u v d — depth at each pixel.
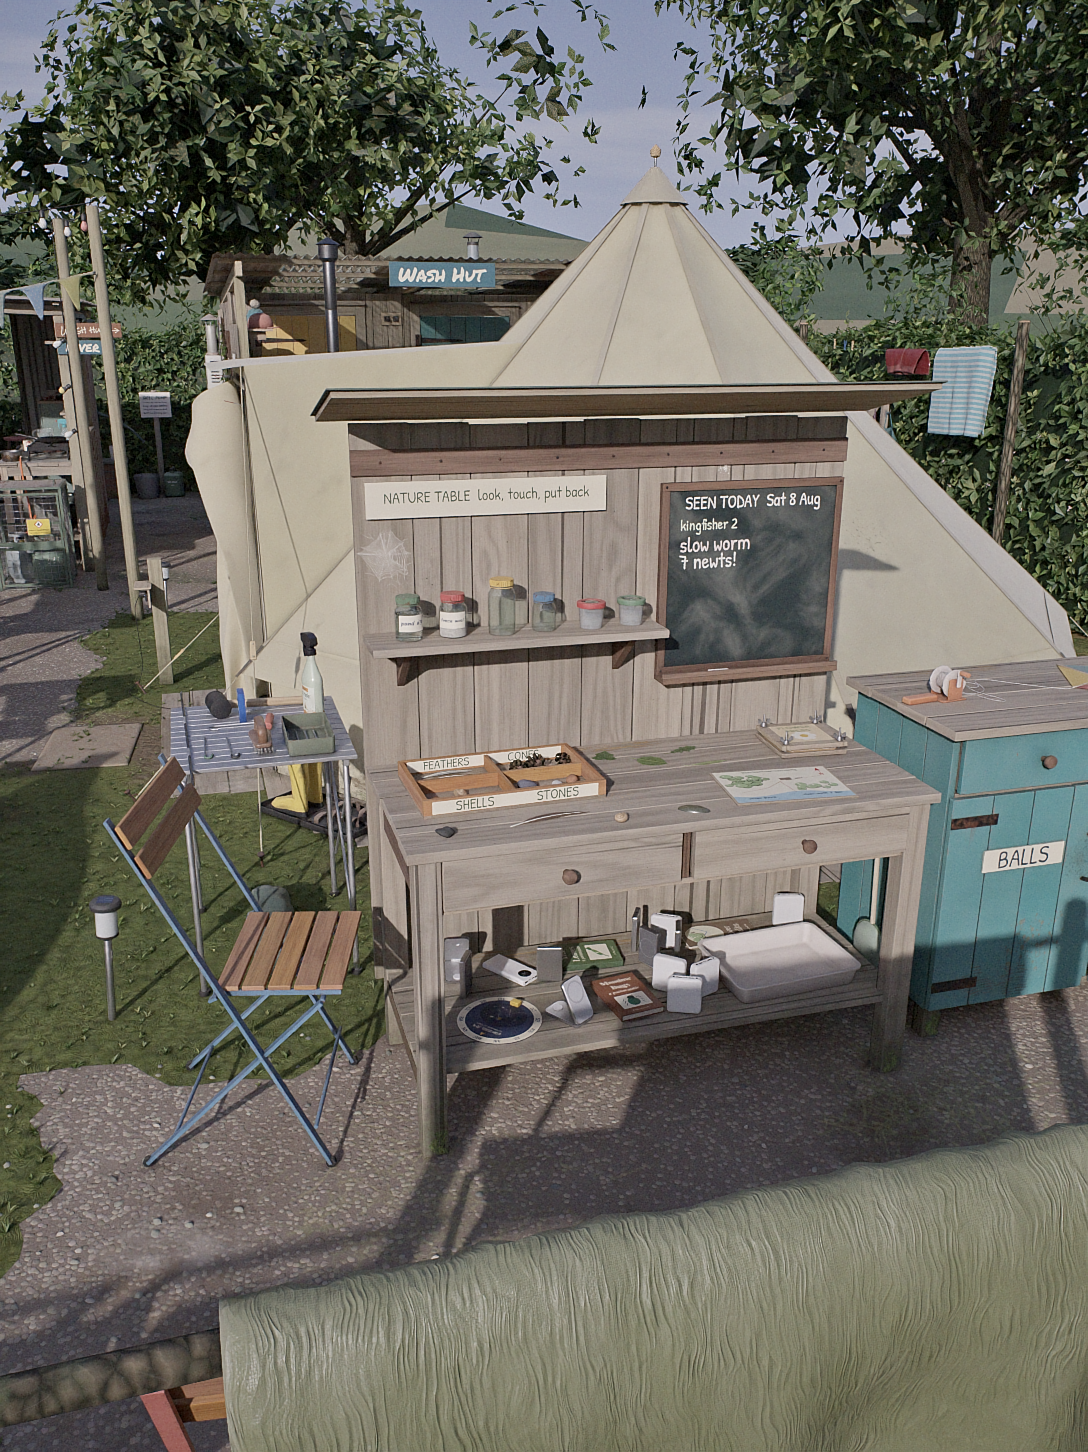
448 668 3.015
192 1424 2.112
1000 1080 3.073
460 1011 2.971
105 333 7.304
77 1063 3.139
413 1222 2.583
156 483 13.452
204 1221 2.586
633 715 3.204
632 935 3.235
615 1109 2.955
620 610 3.098
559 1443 0.997
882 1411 1.166
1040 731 2.978
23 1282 2.424
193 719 3.636
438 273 8.855
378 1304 0.968
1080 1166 1.145
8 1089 3.032
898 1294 1.075
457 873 2.563
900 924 2.965
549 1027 2.904
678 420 2.983
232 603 5.811
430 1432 0.966
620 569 3.063
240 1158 2.781
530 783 2.834
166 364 13.599
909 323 9.316
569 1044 2.836
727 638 3.191
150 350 13.522
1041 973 3.260
